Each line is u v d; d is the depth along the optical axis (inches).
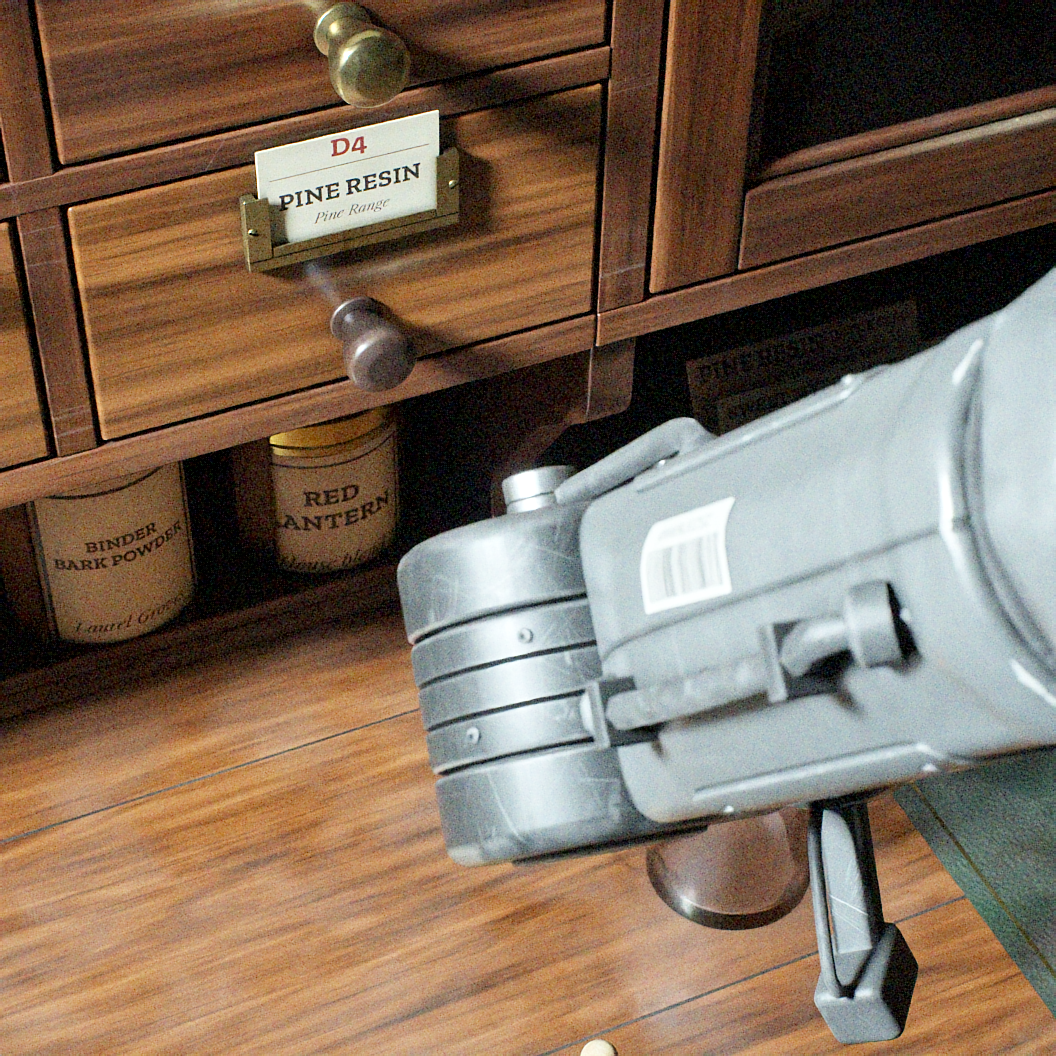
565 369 34.07
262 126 27.67
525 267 31.02
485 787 16.73
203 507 40.20
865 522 12.85
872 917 21.57
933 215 33.78
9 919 34.91
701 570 14.19
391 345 29.39
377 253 29.75
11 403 28.87
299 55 27.17
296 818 36.44
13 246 27.31
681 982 34.33
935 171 33.16
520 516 16.75
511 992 34.14
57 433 29.53
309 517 38.17
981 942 34.97
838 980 21.01
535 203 30.32
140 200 27.61
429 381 31.70
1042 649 12.11
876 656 12.62
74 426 29.57
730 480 14.38
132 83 26.46
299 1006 33.89
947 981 34.44
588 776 16.40
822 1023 33.86
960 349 12.72
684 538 14.39
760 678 13.38
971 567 12.13
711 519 14.17
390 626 39.52
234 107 27.28
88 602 37.09
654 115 30.19
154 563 37.10
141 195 27.58
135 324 28.85
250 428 30.88
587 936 34.90
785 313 46.00
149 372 29.48
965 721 13.03
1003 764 37.54
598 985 34.26
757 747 14.49
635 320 32.61
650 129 30.32
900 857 36.12
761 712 14.11
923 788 37.14
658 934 34.96
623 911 35.26
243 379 30.23
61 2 25.38
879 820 36.65
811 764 14.33
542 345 32.16
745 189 31.93
